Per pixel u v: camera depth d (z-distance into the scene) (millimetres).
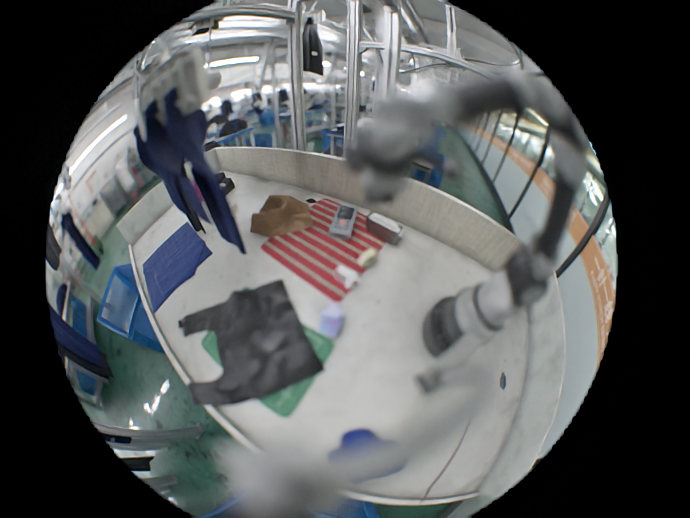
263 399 303
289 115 2314
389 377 339
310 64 683
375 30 310
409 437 60
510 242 391
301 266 514
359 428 271
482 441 175
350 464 51
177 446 423
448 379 163
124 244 1640
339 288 474
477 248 499
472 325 254
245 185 816
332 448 241
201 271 500
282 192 753
